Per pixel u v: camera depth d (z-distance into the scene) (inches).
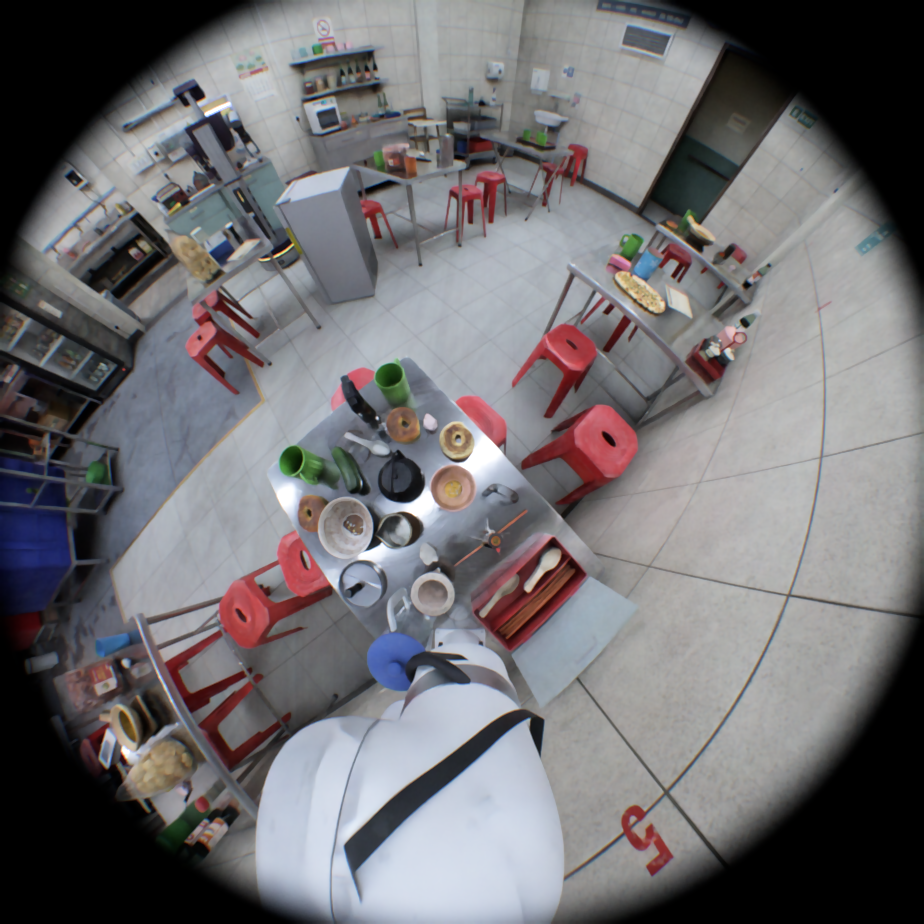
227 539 48.23
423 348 63.55
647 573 17.61
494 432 38.50
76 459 51.41
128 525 46.58
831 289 13.58
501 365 62.45
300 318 67.34
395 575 21.80
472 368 61.97
